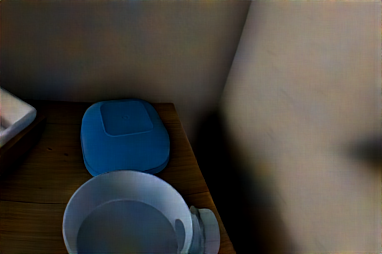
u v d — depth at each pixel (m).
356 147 0.147
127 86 0.310
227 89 0.352
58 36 0.248
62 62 0.265
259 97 0.277
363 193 0.132
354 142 0.150
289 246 0.190
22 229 0.131
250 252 0.248
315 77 0.197
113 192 0.166
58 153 0.215
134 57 0.292
